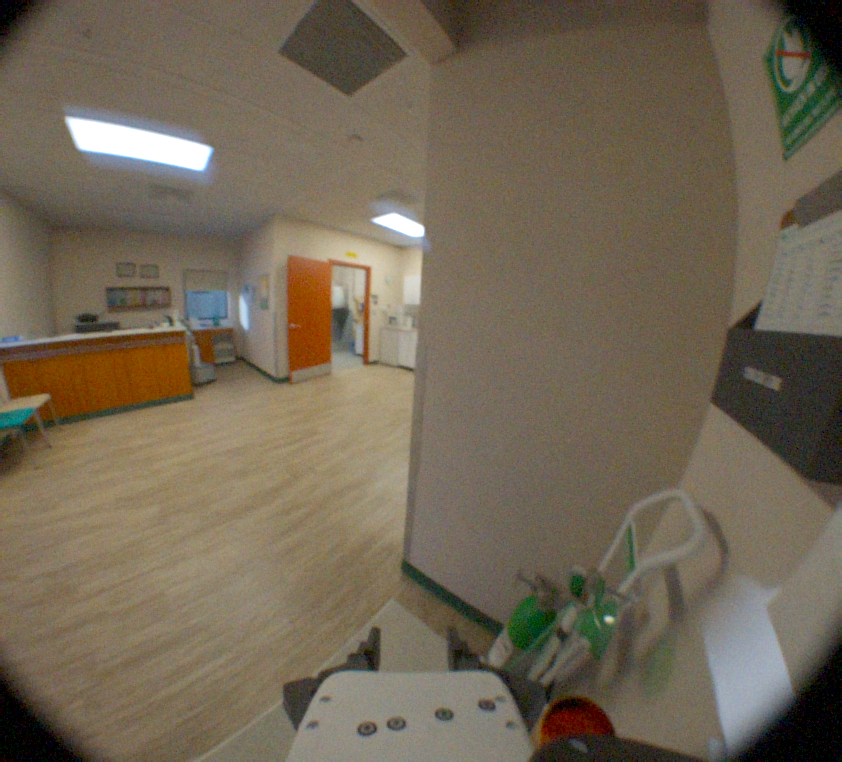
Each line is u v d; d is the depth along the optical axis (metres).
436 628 0.817
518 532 0.695
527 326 0.624
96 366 1.990
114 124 0.980
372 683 0.080
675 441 0.417
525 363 0.640
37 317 1.913
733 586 0.155
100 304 3.006
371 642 0.125
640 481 0.469
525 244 0.593
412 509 0.998
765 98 0.132
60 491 0.994
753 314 0.229
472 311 0.721
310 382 4.141
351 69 1.023
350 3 0.631
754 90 0.146
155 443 1.859
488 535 0.769
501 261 0.642
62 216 1.966
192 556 0.968
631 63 0.321
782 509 0.132
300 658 0.646
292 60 0.922
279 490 1.615
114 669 0.359
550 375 0.600
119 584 0.676
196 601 0.755
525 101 0.504
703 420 0.376
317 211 3.427
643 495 0.464
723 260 0.320
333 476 1.851
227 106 1.181
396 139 1.745
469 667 0.098
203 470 1.665
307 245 3.915
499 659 0.464
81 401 1.875
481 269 0.683
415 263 5.458
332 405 3.253
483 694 0.070
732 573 0.167
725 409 0.239
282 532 1.265
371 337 5.493
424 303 0.827
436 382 0.838
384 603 0.927
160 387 2.616
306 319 4.023
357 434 2.549
